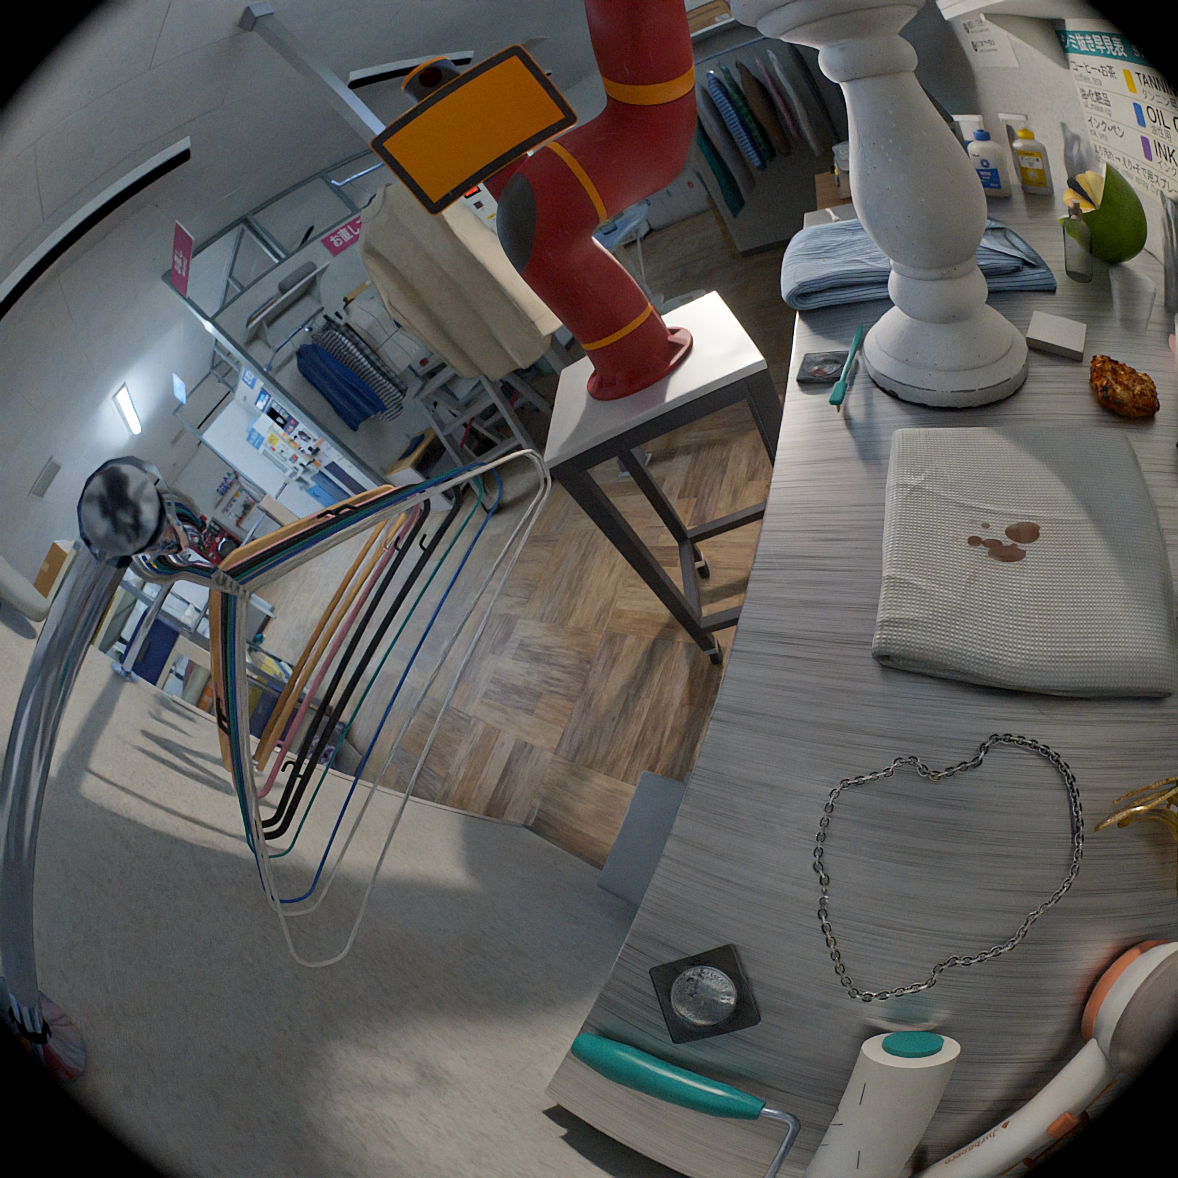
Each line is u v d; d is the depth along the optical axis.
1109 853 0.079
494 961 0.342
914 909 0.134
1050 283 0.245
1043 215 0.298
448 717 1.692
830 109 1.582
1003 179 0.343
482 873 0.616
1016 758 0.143
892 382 0.305
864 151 0.179
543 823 1.188
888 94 0.131
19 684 0.172
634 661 1.370
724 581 1.355
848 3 0.074
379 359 2.255
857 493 0.290
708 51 1.509
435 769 1.558
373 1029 0.164
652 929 0.197
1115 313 0.184
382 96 1.617
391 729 1.859
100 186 0.467
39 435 1.107
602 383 0.709
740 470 1.594
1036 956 0.076
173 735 0.404
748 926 0.174
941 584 0.201
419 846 0.607
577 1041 0.152
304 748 0.336
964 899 0.121
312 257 2.205
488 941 0.384
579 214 0.434
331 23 0.641
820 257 0.495
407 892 0.420
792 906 0.169
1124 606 0.121
